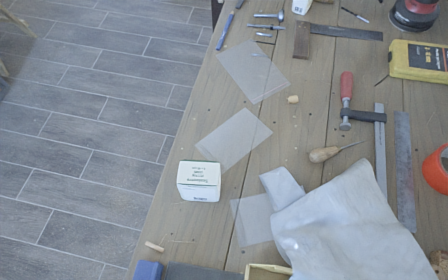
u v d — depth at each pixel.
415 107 0.760
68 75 1.883
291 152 0.708
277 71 0.822
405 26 0.874
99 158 1.613
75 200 1.508
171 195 0.666
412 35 0.874
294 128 0.738
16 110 1.767
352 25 0.898
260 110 0.801
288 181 0.644
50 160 1.613
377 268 0.525
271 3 0.950
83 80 1.862
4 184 1.555
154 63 1.914
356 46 0.859
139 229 1.436
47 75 1.886
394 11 0.882
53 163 1.605
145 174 1.565
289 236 0.585
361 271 0.530
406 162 0.690
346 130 0.733
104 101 1.785
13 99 1.805
